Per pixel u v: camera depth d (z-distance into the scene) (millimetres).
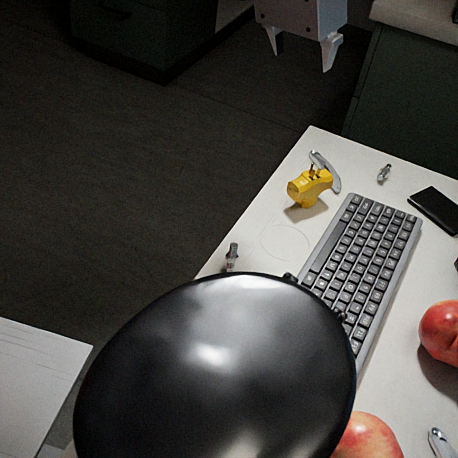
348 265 814
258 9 721
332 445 330
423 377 713
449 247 903
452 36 1246
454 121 1370
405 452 636
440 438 646
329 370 365
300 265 833
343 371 366
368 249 843
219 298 399
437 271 859
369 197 975
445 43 1273
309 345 378
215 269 807
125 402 333
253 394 345
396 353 736
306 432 332
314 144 1076
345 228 883
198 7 2541
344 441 558
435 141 1424
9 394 768
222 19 2925
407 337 758
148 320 379
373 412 668
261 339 377
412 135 1444
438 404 687
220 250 837
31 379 788
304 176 899
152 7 2326
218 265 814
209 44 2889
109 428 322
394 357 731
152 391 338
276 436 329
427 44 1293
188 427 323
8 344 825
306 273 804
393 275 814
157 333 372
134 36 2452
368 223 889
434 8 1303
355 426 565
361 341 715
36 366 804
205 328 379
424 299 813
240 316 389
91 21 2517
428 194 984
